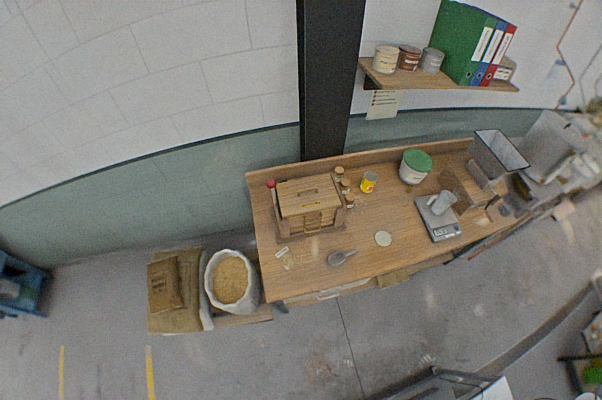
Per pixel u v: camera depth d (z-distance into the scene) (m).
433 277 1.820
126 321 1.621
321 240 1.092
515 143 1.299
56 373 1.249
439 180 1.260
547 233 1.964
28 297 1.449
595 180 1.837
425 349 1.497
